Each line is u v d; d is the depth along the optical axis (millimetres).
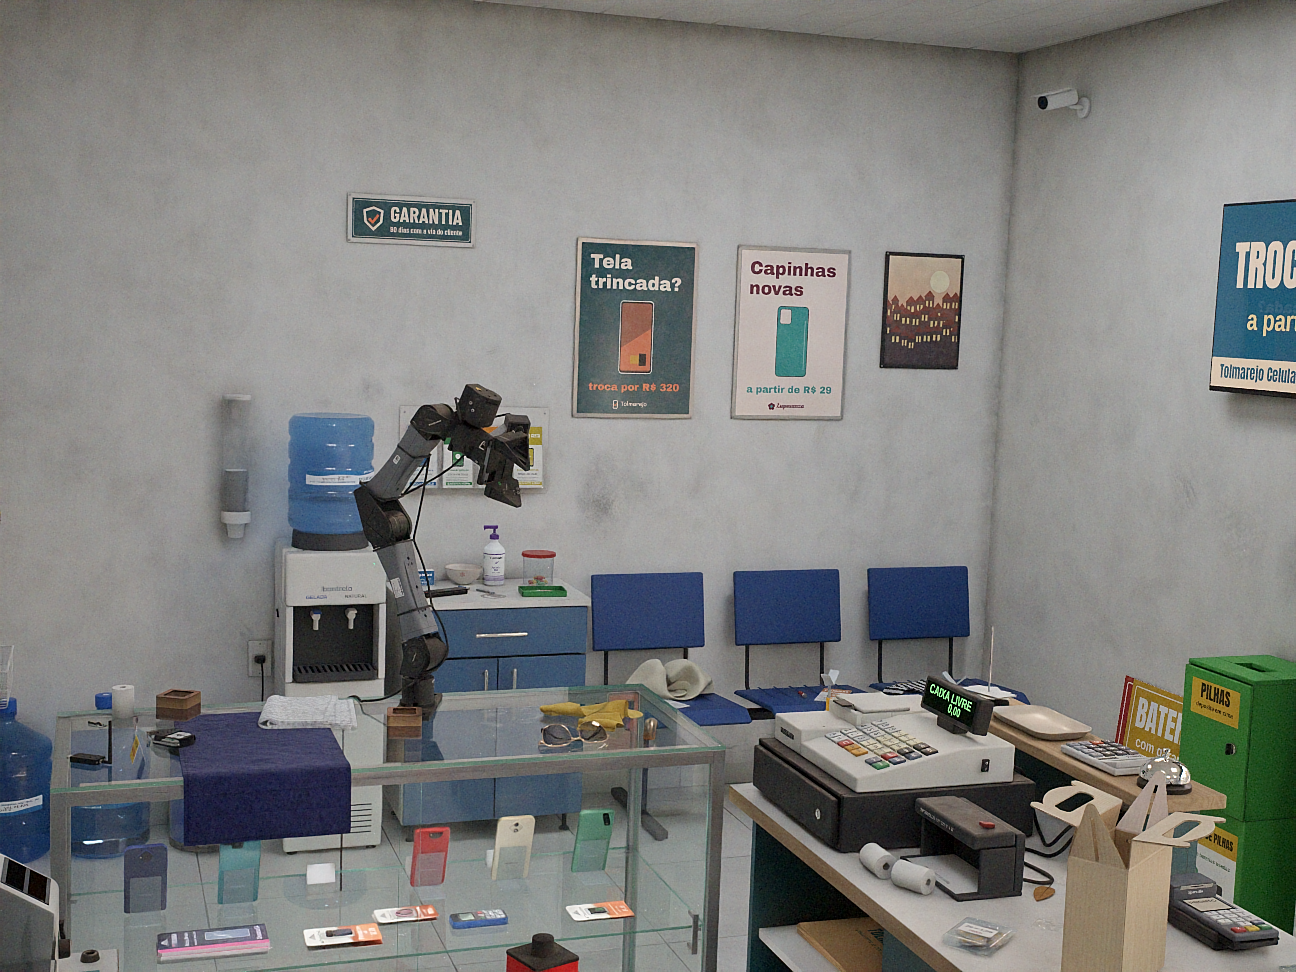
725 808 5670
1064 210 5714
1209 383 4860
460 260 5396
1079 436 5630
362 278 5297
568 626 5240
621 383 5624
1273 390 4596
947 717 2816
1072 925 2153
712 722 5294
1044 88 5834
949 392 6064
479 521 5526
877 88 5819
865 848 2582
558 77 5431
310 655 5099
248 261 5173
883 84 5825
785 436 5865
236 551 5270
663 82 5554
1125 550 5382
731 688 5915
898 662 6132
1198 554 5028
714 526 5815
